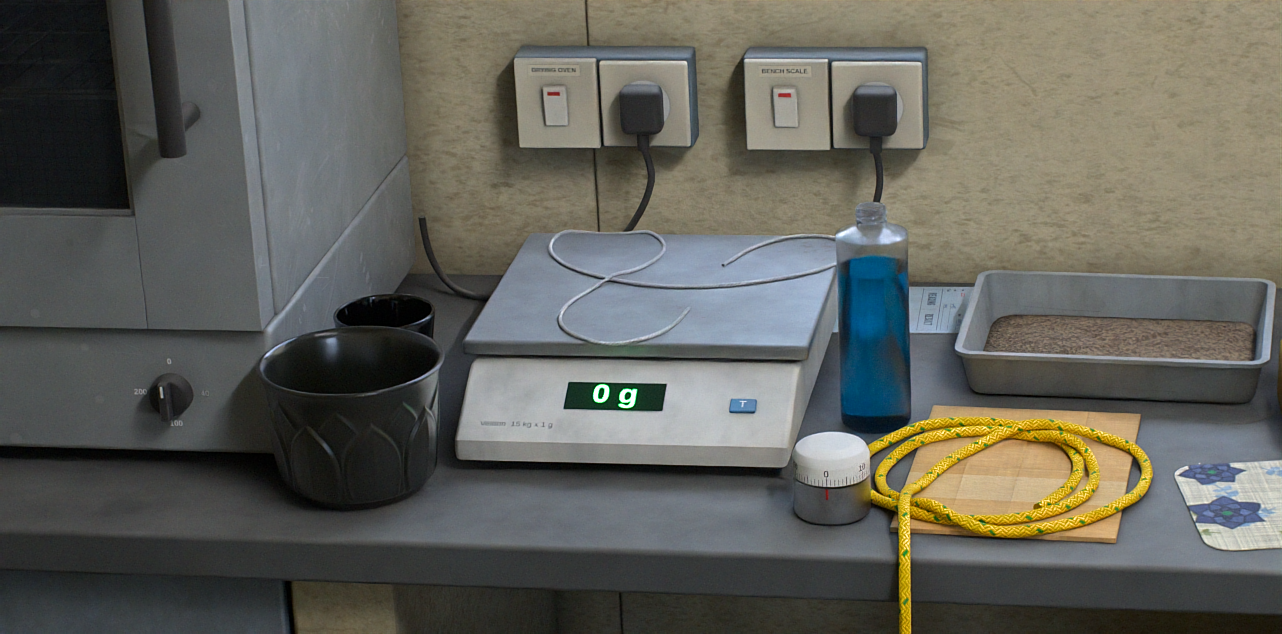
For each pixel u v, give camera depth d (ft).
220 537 8.384
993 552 8.057
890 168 9.814
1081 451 8.488
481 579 8.285
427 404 8.465
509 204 10.086
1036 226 9.799
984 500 8.321
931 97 9.705
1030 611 10.292
